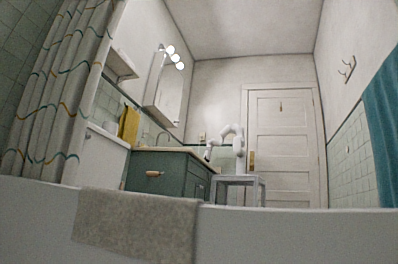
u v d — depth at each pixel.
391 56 0.812
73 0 0.940
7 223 0.490
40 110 0.745
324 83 2.408
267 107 2.798
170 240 0.359
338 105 1.930
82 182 1.047
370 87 1.053
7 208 0.511
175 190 1.571
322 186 2.246
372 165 1.206
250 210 0.353
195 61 3.393
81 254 0.399
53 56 0.853
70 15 0.921
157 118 2.225
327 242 0.288
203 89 3.159
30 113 0.770
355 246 0.266
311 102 2.635
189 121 3.036
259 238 0.327
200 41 2.959
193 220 0.359
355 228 0.276
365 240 0.262
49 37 0.900
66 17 0.909
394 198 0.798
